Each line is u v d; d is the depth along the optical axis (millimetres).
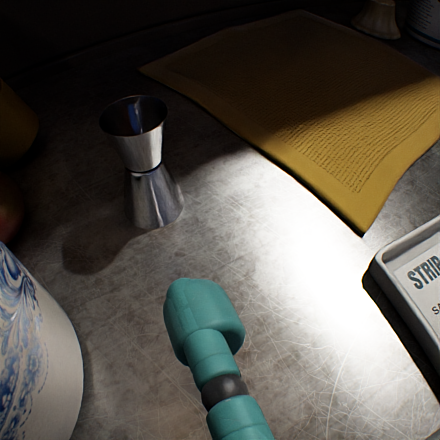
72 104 355
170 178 238
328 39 406
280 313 210
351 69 358
